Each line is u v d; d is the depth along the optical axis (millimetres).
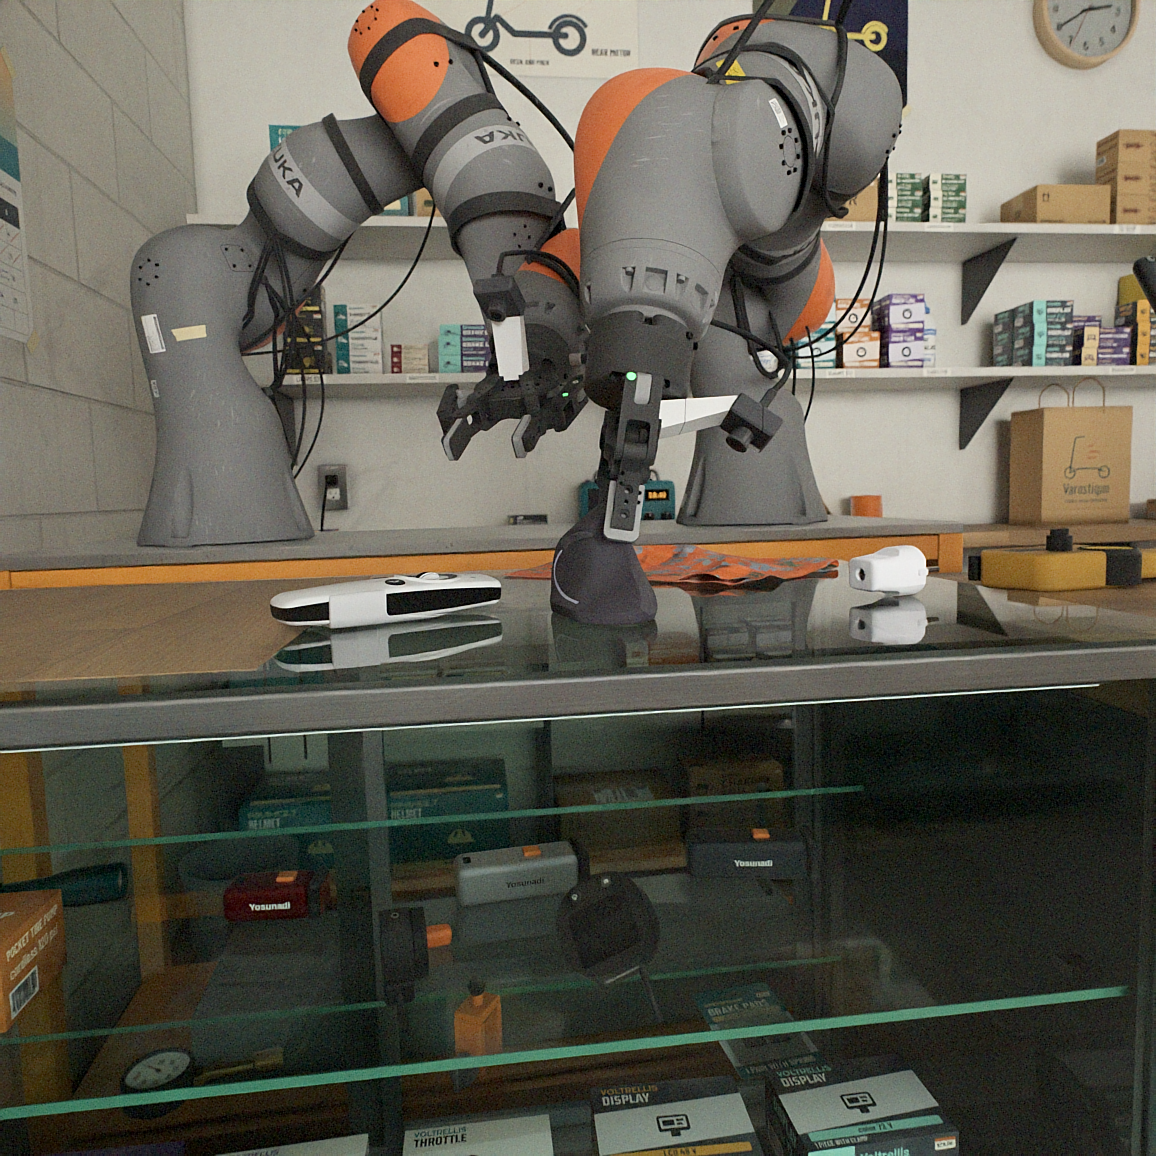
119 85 1663
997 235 2116
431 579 551
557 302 801
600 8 2187
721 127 538
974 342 2402
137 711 377
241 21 2087
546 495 2289
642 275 549
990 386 2265
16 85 1277
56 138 1397
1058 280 2416
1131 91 2391
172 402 1111
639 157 554
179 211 1982
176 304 1071
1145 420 2490
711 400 570
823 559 798
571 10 2179
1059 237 2149
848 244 2159
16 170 1266
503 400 736
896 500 2416
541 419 702
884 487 2408
